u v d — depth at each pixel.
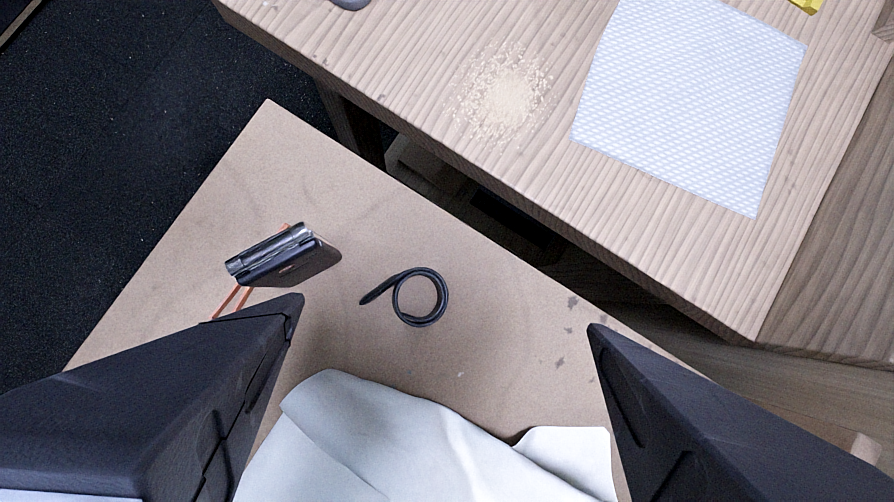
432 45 0.352
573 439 0.320
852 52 0.389
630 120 0.360
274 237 0.223
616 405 0.088
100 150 1.185
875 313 0.273
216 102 1.230
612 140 0.356
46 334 1.118
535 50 0.360
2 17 1.128
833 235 0.336
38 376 1.105
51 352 1.114
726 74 0.373
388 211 0.332
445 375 0.322
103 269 1.149
